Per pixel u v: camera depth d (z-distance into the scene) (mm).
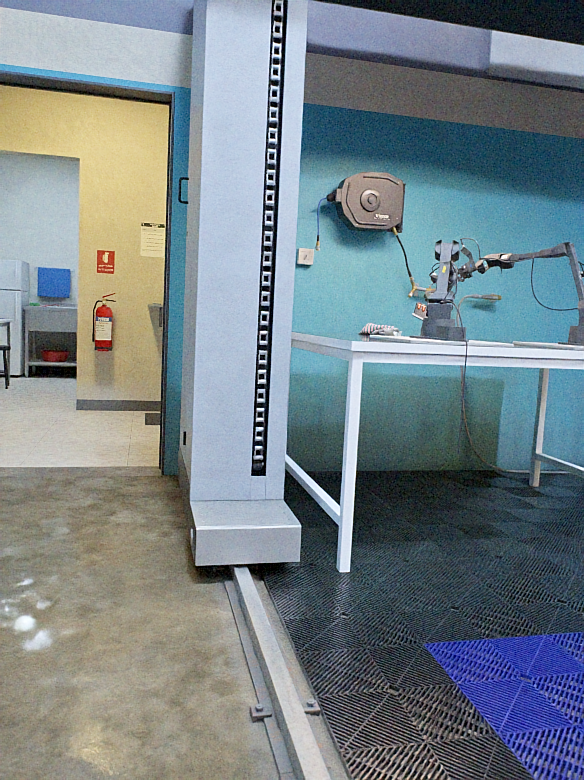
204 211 2336
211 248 2357
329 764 1325
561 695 1626
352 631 1876
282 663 1610
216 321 2392
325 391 3776
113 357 5704
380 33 3605
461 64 3732
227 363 2419
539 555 2579
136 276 5668
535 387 4088
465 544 2685
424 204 3780
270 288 2445
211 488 2461
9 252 8256
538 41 3775
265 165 2484
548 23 3136
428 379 3915
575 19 3082
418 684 1619
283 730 1399
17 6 3184
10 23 3186
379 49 3614
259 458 2516
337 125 3611
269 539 2207
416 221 3781
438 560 2474
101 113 5450
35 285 8372
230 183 2345
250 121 2336
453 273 2851
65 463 3760
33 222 8279
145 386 5796
